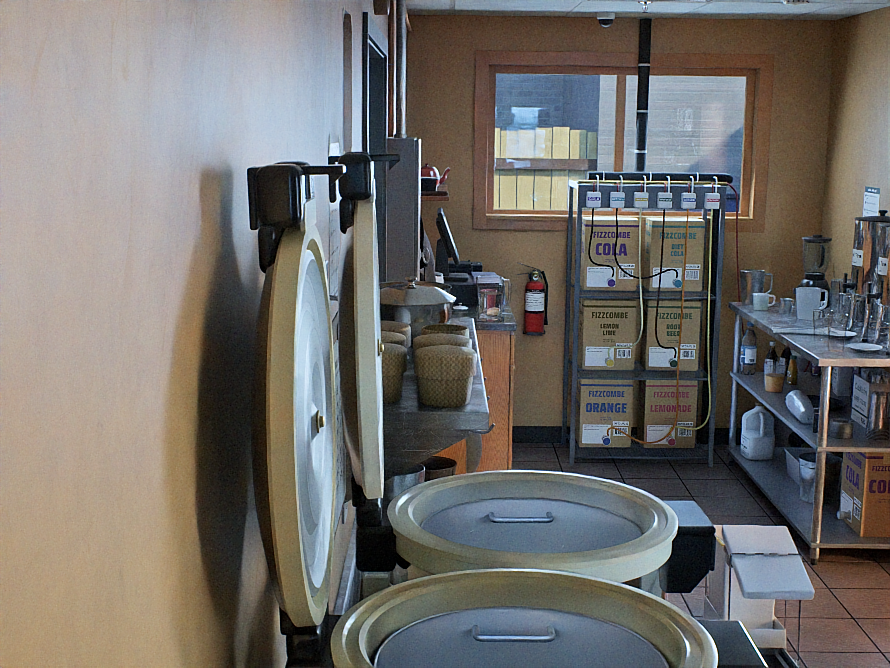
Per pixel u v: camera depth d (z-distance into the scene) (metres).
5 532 0.536
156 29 0.809
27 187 0.560
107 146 0.693
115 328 0.715
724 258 6.986
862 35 6.321
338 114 2.257
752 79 6.892
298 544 0.980
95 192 0.670
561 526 1.697
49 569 0.598
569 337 7.057
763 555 4.145
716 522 5.769
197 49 0.946
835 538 5.264
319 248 1.190
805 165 6.900
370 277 1.353
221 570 1.078
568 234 6.914
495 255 6.974
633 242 6.656
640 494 1.641
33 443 0.572
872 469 5.239
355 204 1.466
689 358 6.767
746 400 7.128
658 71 6.880
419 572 1.465
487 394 5.749
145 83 0.781
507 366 5.727
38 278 0.576
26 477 0.563
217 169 1.037
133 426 0.760
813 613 4.710
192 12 0.925
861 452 5.284
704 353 6.987
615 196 6.396
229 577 1.120
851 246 6.453
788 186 6.920
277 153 1.418
